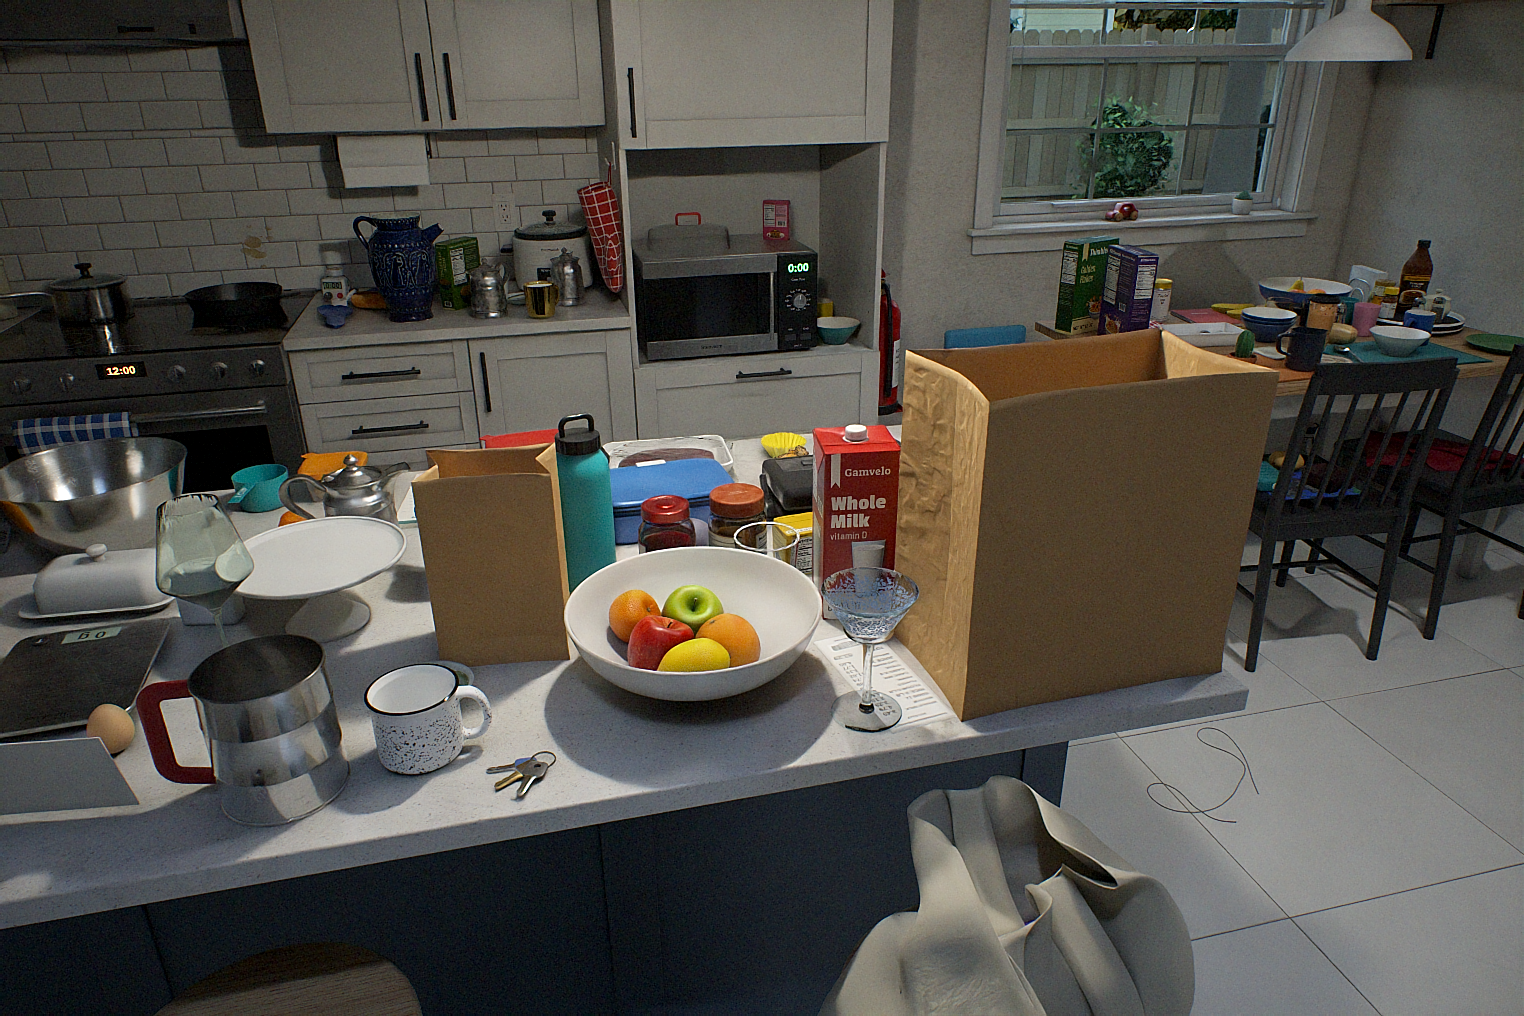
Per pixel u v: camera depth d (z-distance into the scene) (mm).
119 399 2559
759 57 2680
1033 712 1102
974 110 3488
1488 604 3133
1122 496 1043
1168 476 1050
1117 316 3066
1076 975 938
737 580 1259
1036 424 981
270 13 2604
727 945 1496
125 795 957
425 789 996
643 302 2920
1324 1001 1827
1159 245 3866
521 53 2788
